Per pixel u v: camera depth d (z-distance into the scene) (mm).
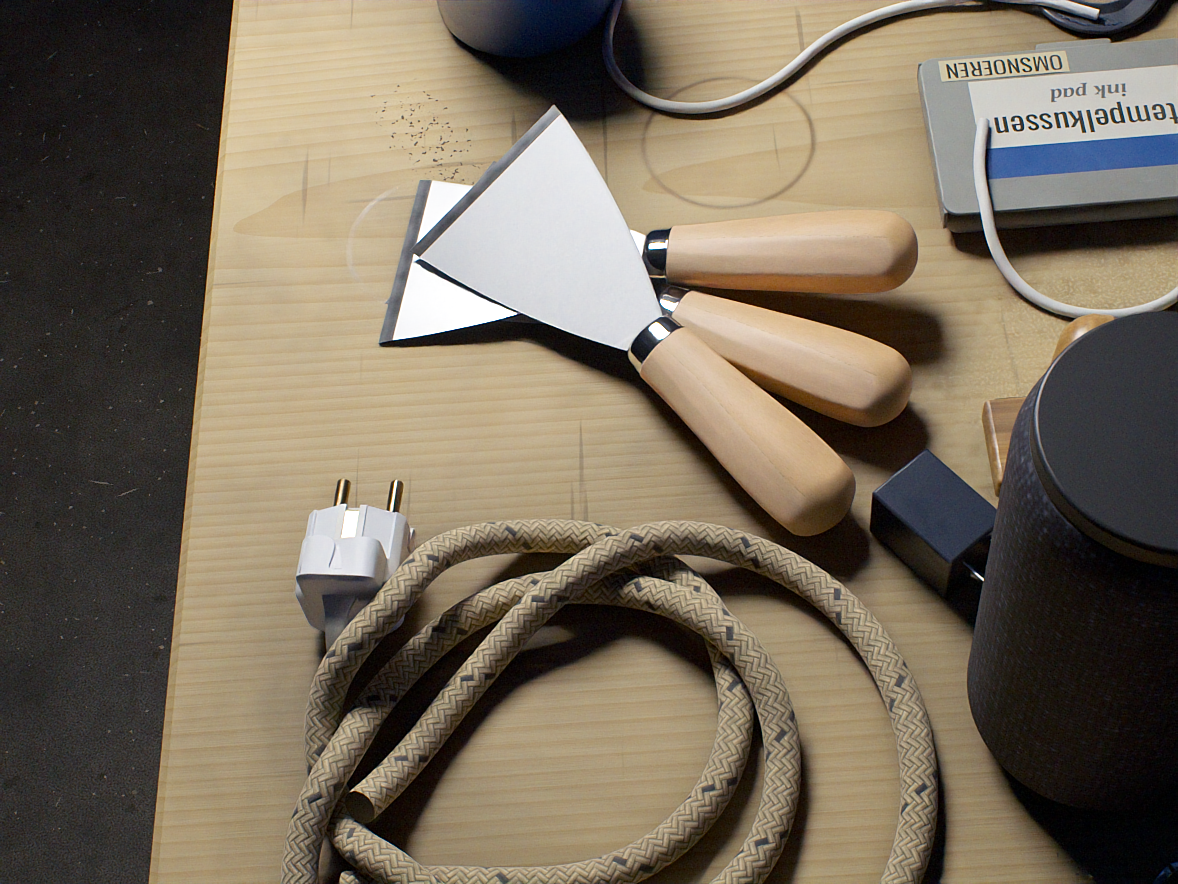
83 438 1809
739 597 650
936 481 638
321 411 706
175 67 2064
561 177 722
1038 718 553
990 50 776
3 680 1675
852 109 764
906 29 786
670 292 703
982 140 722
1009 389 686
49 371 1855
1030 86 740
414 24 810
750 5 800
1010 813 601
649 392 699
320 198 762
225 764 632
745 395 662
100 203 1967
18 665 1682
